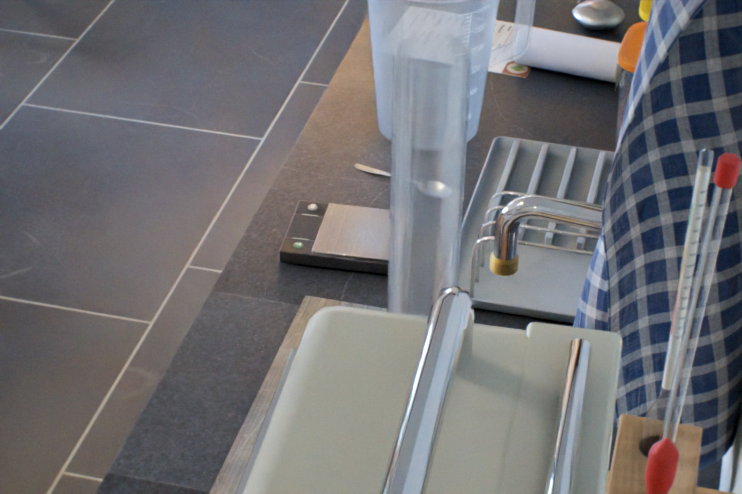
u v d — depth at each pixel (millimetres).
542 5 2245
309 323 391
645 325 1109
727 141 1018
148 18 4050
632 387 1137
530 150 1909
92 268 3146
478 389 367
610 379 371
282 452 349
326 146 1918
